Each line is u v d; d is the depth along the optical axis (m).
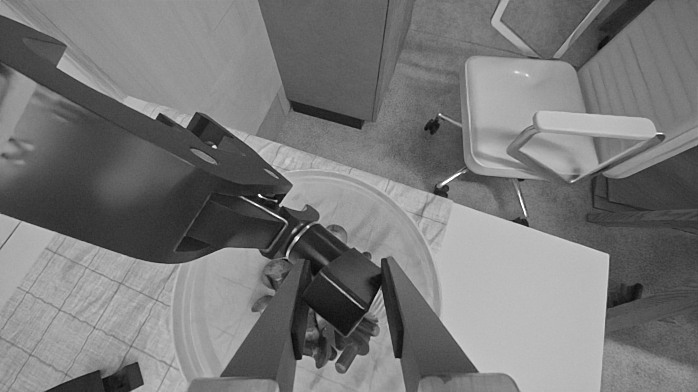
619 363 1.046
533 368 0.328
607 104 0.907
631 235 1.210
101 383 0.273
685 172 1.277
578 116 0.640
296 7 0.915
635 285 1.125
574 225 1.233
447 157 1.367
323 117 1.448
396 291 0.082
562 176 0.879
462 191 1.304
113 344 0.350
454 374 0.054
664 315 0.883
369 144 1.405
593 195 1.272
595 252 0.372
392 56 1.168
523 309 0.351
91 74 0.420
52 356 0.347
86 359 0.345
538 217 1.250
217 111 0.920
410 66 1.569
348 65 1.068
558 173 0.869
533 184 1.305
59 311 0.366
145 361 0.342
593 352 0.332
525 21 1.664
